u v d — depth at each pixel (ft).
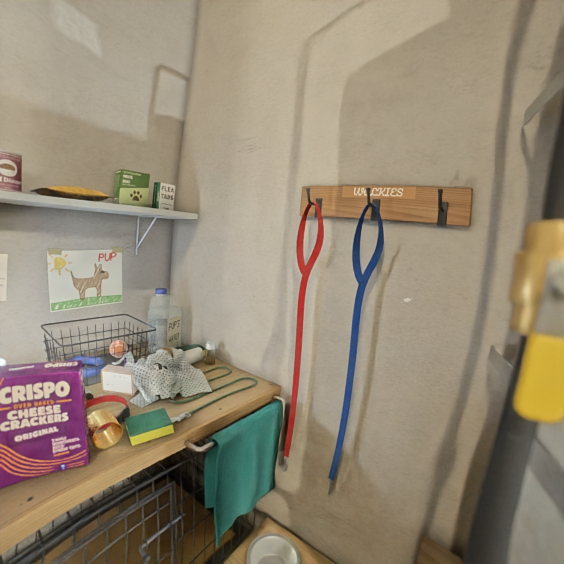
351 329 2.598
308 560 2.863
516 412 0.538
